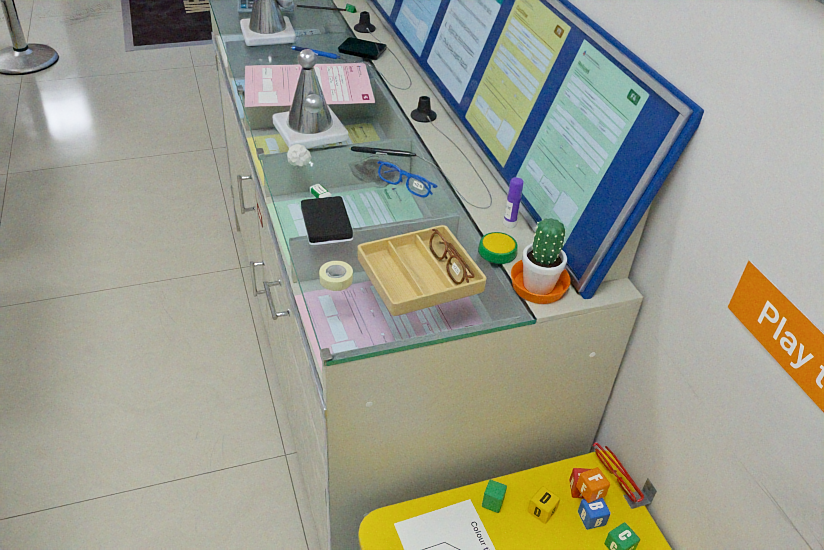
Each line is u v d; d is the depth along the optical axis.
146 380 2.163
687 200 1.125
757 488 1.078
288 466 1.967
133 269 2.528
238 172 2.193
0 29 3.930
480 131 1.574
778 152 0.937
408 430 1.287
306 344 1.285
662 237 1.201
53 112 3.296
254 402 2.124
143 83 3.545
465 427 1.336
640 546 1.298
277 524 1.838
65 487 1.881
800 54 0.878
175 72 3.648
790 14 0.881
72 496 1.863
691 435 1.213
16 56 3.596
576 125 1.294
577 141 1.288
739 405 1.087
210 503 1.871
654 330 1.266
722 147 1.033
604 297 1.251
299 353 1.435
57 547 1.758
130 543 1.777
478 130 1.582
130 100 3.413
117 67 3.658
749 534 1.112
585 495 1.312
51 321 2.321
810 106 0.877
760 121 0.957
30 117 3.254
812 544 0.989
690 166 1.105
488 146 1.542
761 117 0.954
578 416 1.435
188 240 2.662
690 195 1.117
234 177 2.400
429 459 1.366
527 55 1.442
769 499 1.057
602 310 1.245
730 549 1.162
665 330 1.236
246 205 2.105
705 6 1.017
